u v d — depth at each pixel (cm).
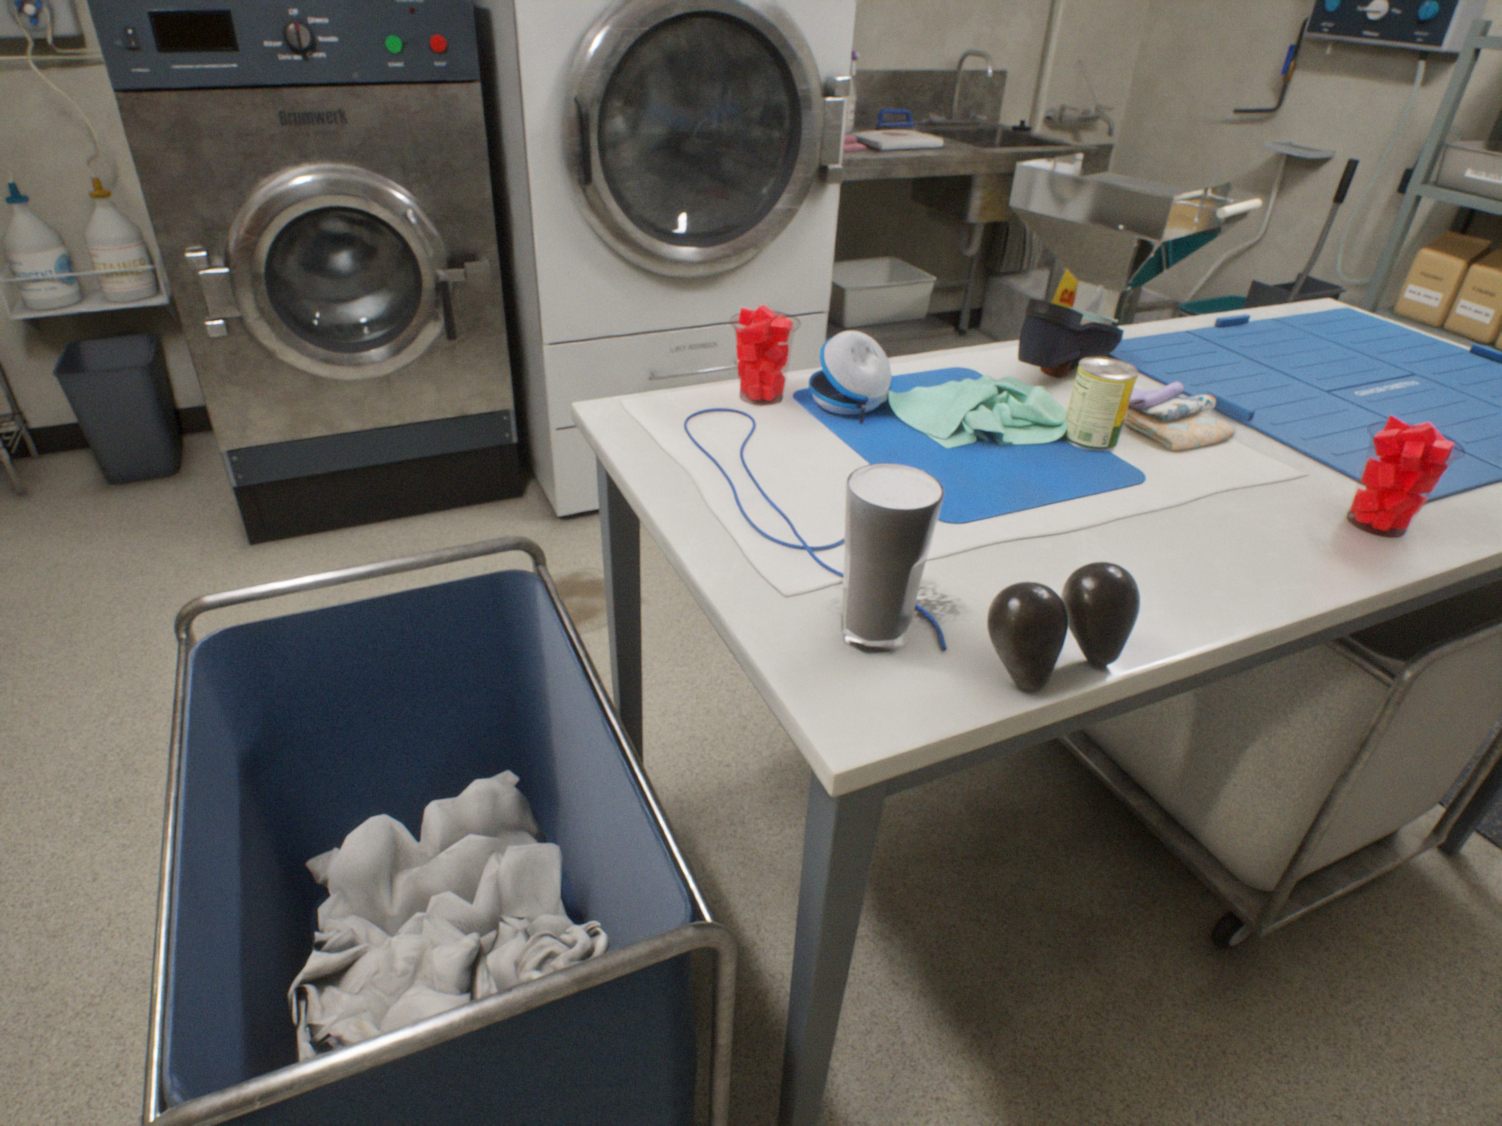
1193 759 156.7
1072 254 270.1
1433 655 117.4
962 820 183.4
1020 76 374.4
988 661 83.7
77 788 181.4
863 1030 146.4
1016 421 125.1
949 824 182.5
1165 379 142.1
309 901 143.9
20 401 287.5
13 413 285.7
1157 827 165.4
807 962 93.8
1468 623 152.5
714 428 122.5
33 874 164.2
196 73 193.7
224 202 208.9
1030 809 186.4
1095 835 181.2
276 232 212.3
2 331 275.7
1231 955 159.5
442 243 229.2
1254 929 149.1
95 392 265.0
